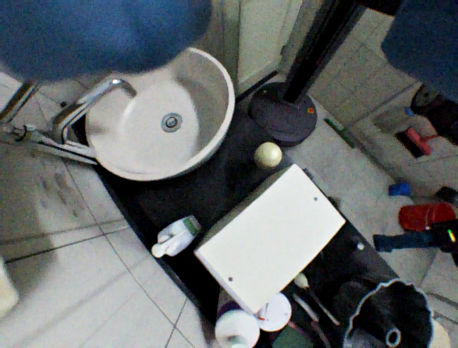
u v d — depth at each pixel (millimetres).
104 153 280
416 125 779
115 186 320
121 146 348
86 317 118
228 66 878
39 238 131
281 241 196
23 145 150
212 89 389
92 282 148
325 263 336
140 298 184
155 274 245
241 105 1281
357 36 727
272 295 179
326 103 1250
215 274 184
